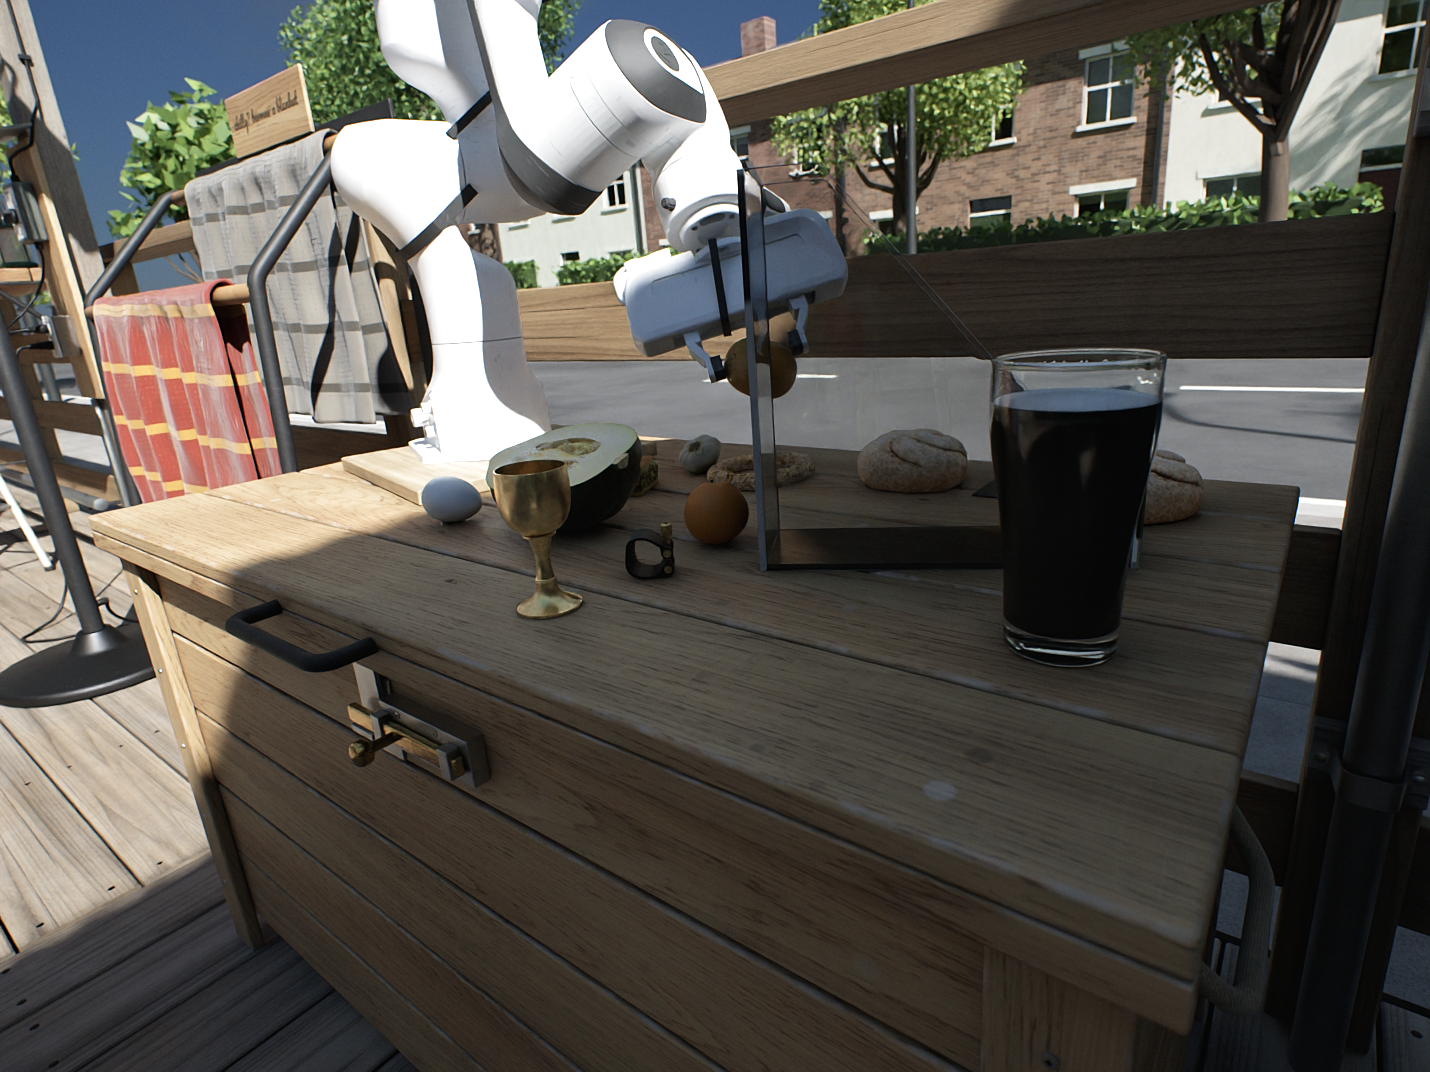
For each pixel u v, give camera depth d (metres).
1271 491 0.662
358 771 0.676
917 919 0.335
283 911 0.944
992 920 0.274
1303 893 0.788
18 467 4.033
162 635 0.901
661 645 0.453
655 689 0.402
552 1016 0.575
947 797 0.303
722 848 0.402
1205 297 0.731
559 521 0.495
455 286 0.905
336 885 0.796
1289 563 0.748
